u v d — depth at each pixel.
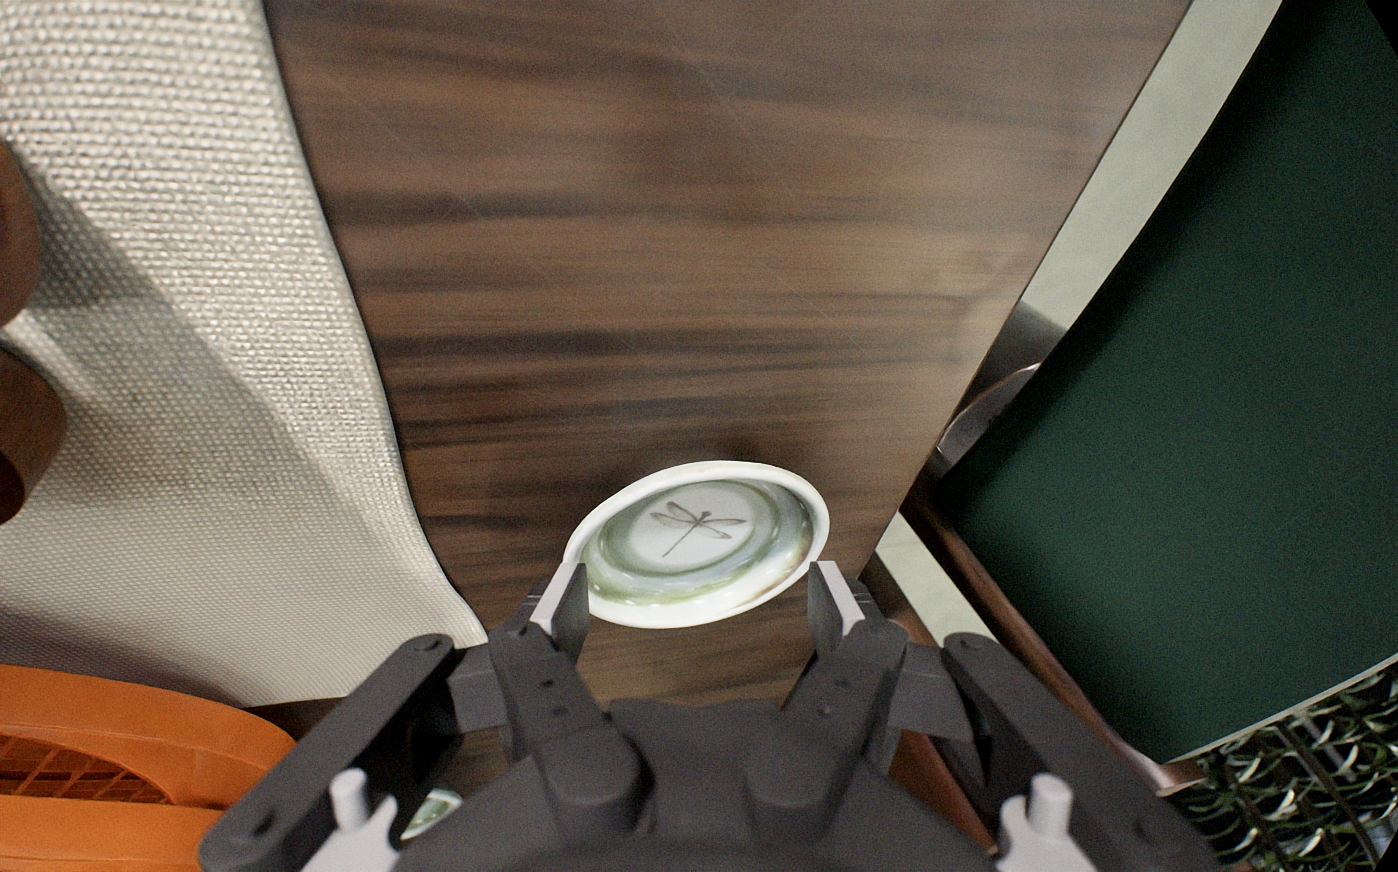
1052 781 0.089
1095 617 0.275
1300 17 0.186
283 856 0.082
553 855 0.053
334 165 0.123
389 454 0.181
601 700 0.343
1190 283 0.233
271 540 0.197
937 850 0.079
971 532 0.331
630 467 0.207
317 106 0.116
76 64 0.103
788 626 0.321
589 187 0.137
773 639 0.329
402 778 0.111
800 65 0.127
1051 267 1.157
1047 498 0.294
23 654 0.214
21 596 0.192
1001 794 0.105
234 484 0.177
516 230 0.141
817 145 0.140
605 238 0.147
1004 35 0.131
